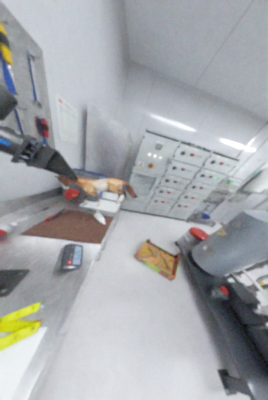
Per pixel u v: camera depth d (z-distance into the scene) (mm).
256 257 732
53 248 401
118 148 985
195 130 1737
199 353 668
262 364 563
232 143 1865
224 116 1630
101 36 756
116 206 889
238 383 541
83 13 576
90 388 490
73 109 731
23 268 318
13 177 517
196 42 940
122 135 921
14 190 541
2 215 478
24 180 573
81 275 338
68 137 774
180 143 1472
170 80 1381
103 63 877
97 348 595
